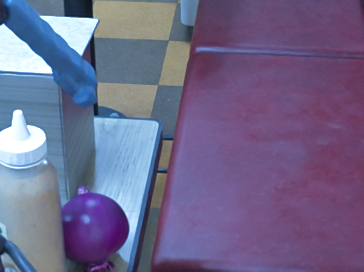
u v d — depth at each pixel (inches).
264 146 62.63
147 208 38.97
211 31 78.81
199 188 58.44
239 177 59.43
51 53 25.23
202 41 77.17
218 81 70.91
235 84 70.44
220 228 54.74
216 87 70.08
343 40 76.87
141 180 39.88
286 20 80.55
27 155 30.02
